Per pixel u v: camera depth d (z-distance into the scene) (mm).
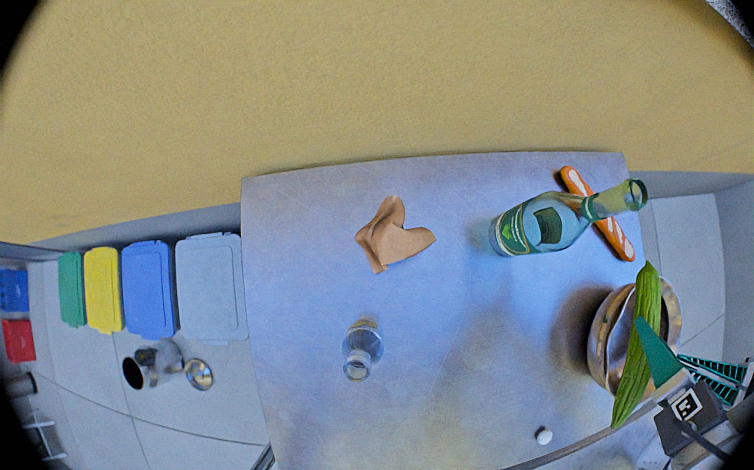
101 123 227
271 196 457
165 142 322
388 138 437
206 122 305
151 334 800
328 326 427
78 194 388
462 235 450
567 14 179
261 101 292
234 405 1166
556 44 223
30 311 1164
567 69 262
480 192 461
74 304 795
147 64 179
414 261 443
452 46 238
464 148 502
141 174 396
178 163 396
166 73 201
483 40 228
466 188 461
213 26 168
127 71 175
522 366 417
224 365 1199
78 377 1119
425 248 415
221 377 1189
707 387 93
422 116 377
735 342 1031
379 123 386
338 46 227
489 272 441
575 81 284
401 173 464
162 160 370
